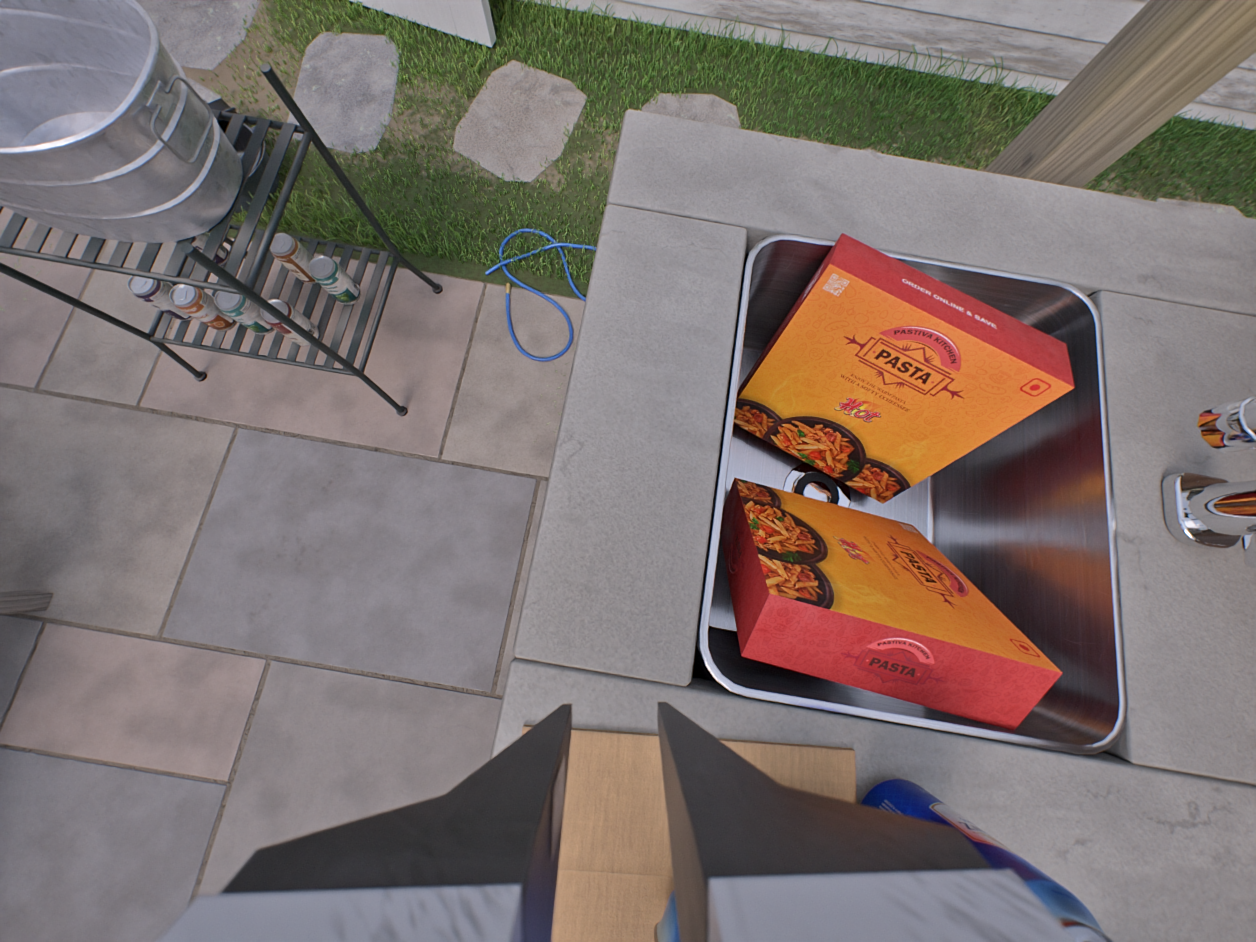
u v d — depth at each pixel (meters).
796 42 1.627
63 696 1.113
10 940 1.010
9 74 0.749
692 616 0.333
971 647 0.311
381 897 0.051
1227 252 0.421
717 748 0.087
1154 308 0.405
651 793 0.304
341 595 1.189
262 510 1.226
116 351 1.304
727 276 0.394
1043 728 0.351
